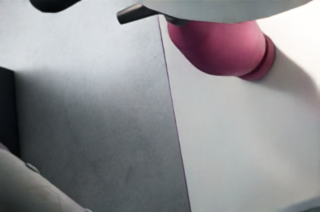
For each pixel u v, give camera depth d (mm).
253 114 503
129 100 1665
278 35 504
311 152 468
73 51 1822
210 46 440
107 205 1635
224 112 518
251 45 457
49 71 1863
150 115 1615
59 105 1810
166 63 566
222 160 510
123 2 1749
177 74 553
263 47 481
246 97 509
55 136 1794
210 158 517
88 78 1766
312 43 486
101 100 1721
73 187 1715
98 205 1653
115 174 1641
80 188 1700
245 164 498
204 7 215
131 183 1606
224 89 523
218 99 524
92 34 1792
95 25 1793
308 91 479
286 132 483
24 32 1965
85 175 1699
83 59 1792
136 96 1654
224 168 508
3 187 75
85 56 1790
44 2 263
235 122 511
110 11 1770
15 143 1860
